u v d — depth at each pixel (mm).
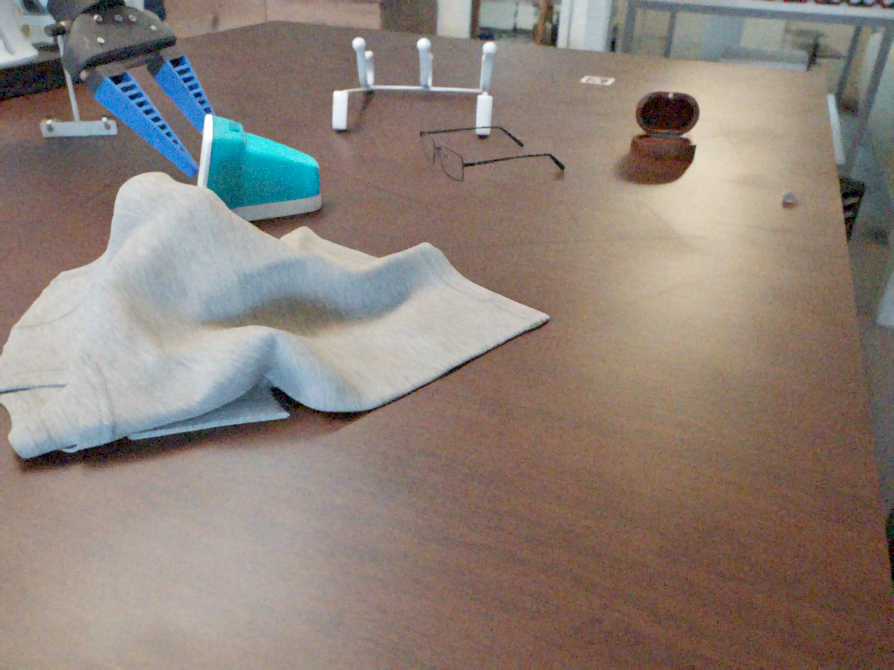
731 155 937
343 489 383
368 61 1185
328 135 964
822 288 607
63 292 552
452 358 487
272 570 335
